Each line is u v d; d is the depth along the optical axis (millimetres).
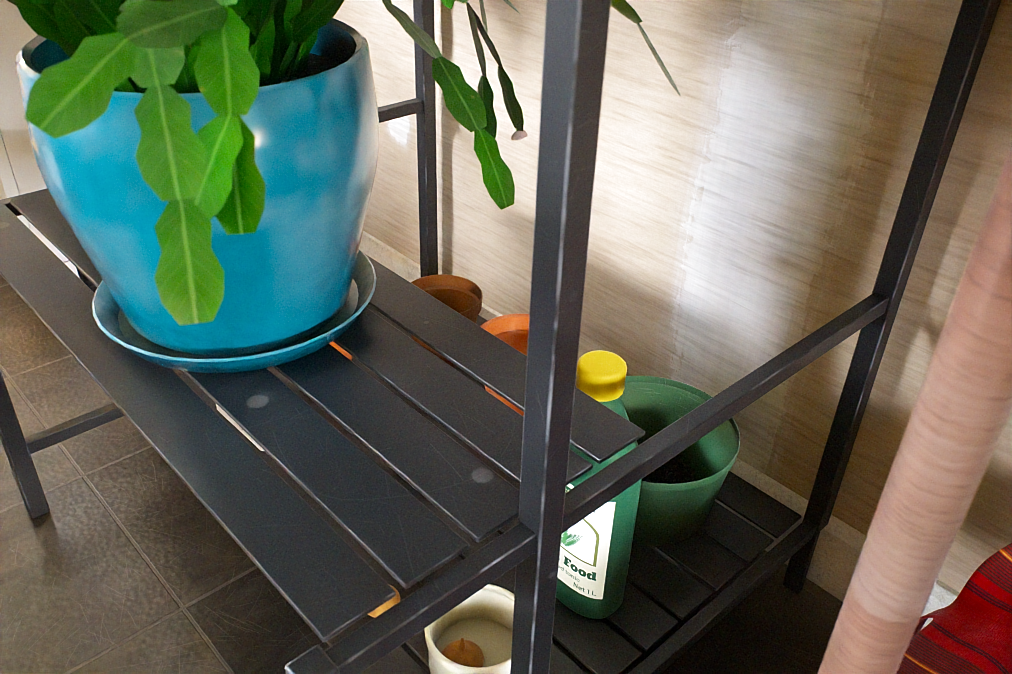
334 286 651
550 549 531
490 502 533
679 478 937
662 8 872
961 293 296
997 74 672
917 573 349
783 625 932
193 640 894
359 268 741
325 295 646
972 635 647
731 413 636
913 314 792
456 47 1123
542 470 489
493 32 1063
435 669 730
